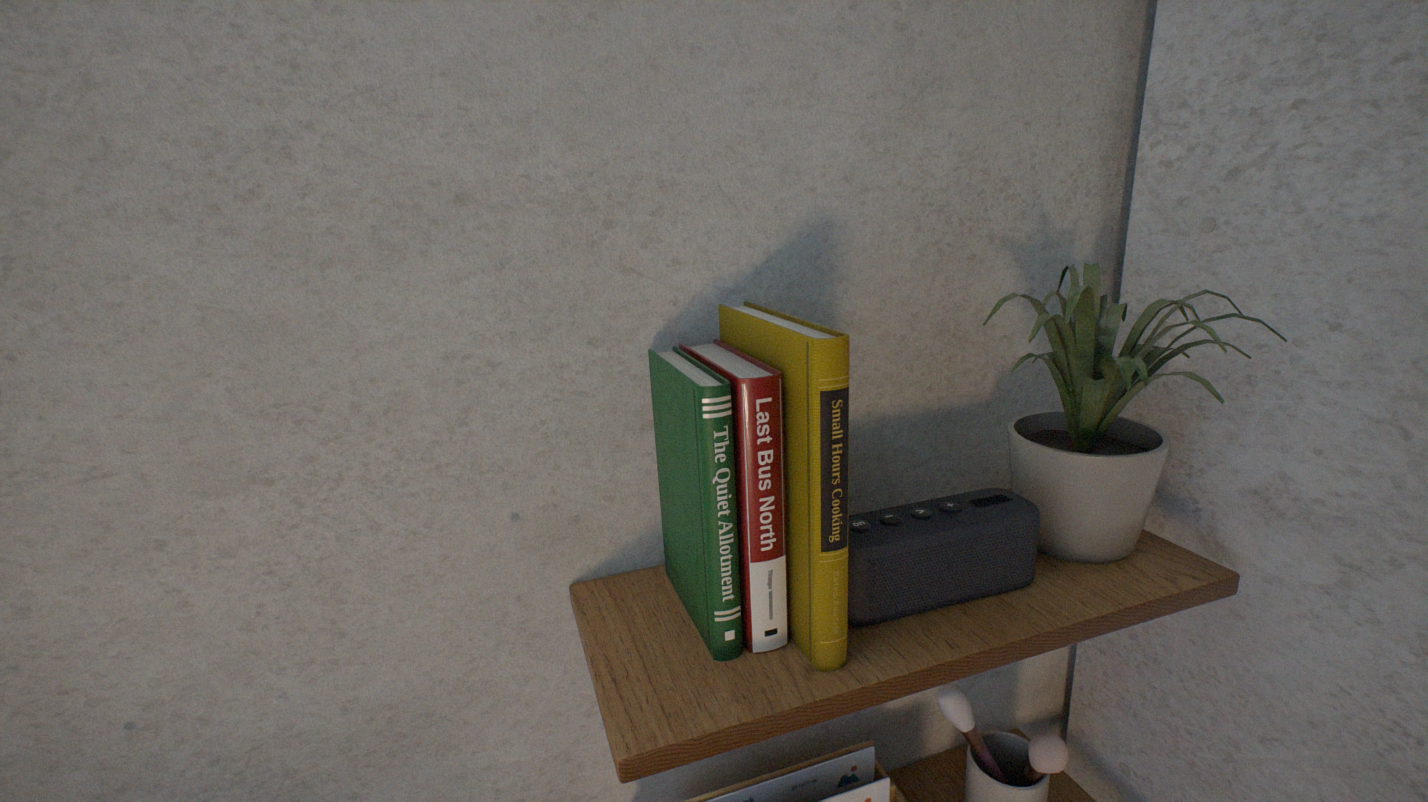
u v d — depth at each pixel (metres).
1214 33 0.545
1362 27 0.460
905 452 0.653
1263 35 0.514
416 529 0.522
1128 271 0.644
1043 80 0.598
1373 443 0.485
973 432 0.674
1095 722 0.760
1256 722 0.591
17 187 0.398
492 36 0.454
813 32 0.522
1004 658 0.470
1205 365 0.587
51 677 0.468
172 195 0.421
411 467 0.509
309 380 0.472
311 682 0.526
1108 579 0.535
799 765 0.644
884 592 0.484
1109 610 0.497
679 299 0.543
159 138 0.412
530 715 0.596
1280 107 0.510
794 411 0.425
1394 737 0.499
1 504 0.434
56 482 0.440
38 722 0.473
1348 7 0.465
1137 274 0.635
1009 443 0.586
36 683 0.466
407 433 0.502
